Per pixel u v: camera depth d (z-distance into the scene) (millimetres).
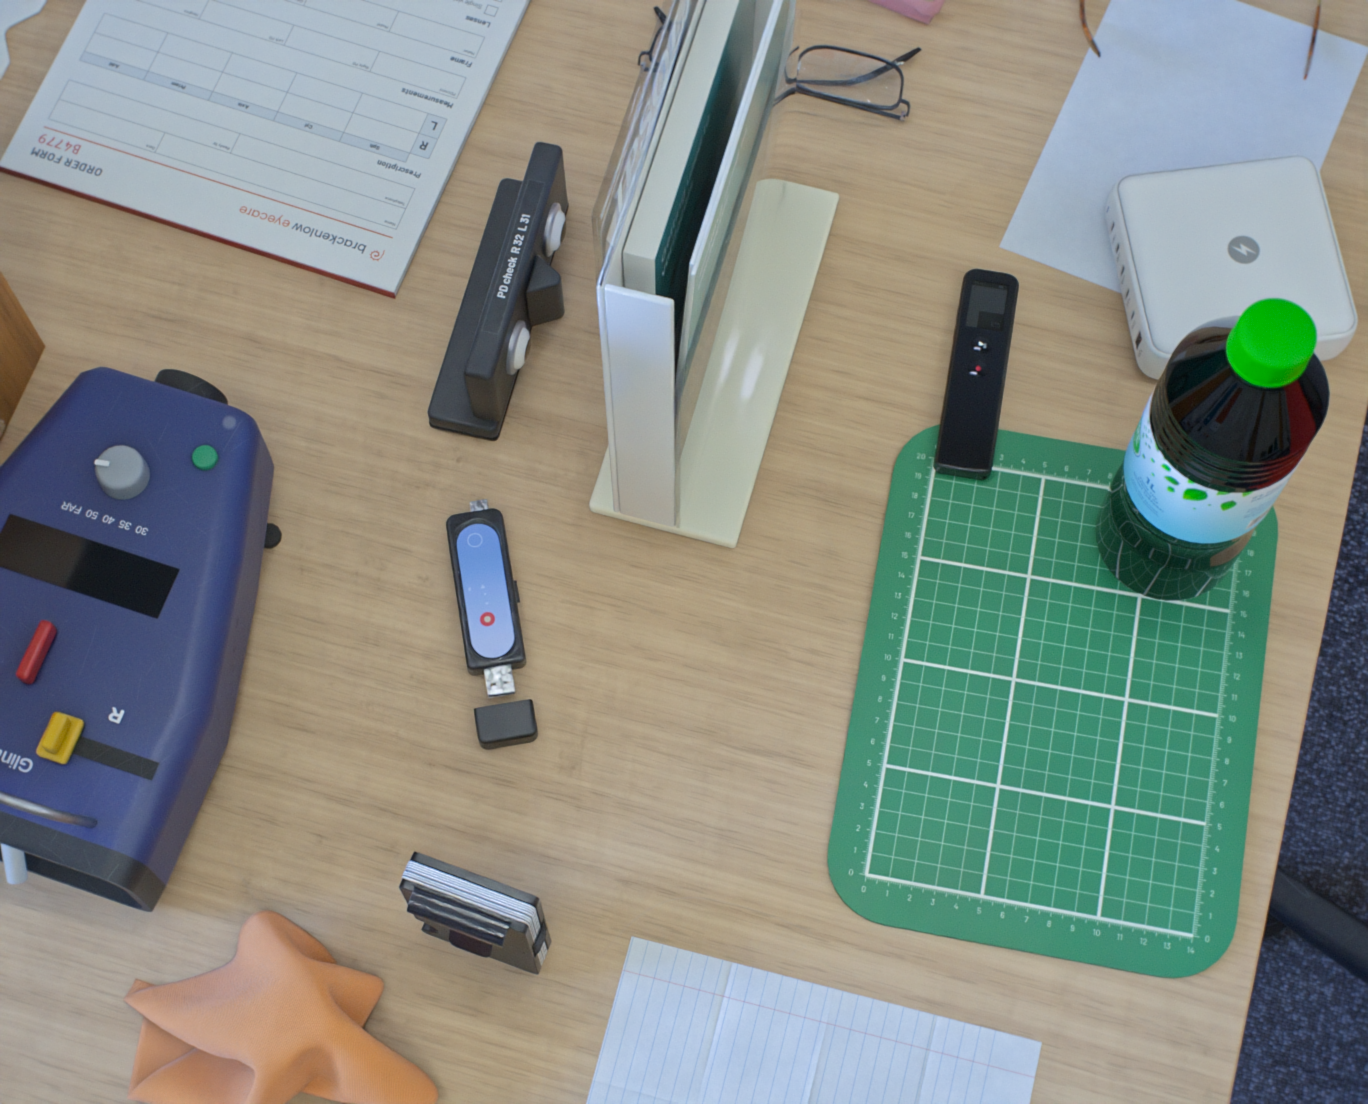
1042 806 938
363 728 959
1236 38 1071
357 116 1060
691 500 984
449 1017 915
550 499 995
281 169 1051
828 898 929
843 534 986
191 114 1062
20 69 1079
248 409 1013
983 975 916
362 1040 878
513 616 964
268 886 936
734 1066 905
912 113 1060
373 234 1038
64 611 914
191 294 1034
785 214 1034
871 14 1080
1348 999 1638
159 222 1047
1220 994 912
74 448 940
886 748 948
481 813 945
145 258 1042
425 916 844
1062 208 1041
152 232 1046
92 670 905
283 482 1000
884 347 1018
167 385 963
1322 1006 1636
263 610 979
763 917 927
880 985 916
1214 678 956
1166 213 1003
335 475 1001
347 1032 875
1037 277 1028
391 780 951
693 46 831
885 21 1079
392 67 1069
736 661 966
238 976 909
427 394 1014
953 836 934
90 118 1063
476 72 1067
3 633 911
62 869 931
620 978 919
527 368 1018
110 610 914
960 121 1058
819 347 1018
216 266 1039
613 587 979
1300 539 981
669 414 870
